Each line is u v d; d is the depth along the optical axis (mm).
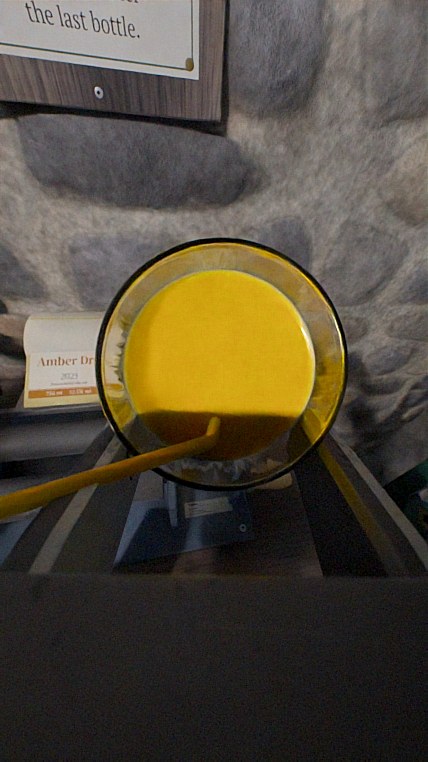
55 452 314
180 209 363
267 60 267
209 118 282
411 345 697
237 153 325
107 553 62
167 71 252
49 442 309
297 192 376
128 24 229
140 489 284
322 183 372
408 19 267
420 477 589
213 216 380
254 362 86
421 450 1513
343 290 502
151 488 286
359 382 788
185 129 297
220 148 315
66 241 368
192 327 84
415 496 637
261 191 367
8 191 320
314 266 468
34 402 324
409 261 496
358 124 330
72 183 316
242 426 86
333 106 314
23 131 280
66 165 300
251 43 257
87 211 349
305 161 350
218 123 306
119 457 67
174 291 83
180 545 343
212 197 354
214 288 84
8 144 290
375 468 1402
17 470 385
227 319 85
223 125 308
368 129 336
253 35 253
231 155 324
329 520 64
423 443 1549
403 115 329
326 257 458
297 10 248
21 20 218
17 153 295
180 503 378
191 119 281
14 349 473
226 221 388
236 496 359
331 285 494
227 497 387
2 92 245
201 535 353
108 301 432
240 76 274
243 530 361
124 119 280
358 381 783
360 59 289
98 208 347
